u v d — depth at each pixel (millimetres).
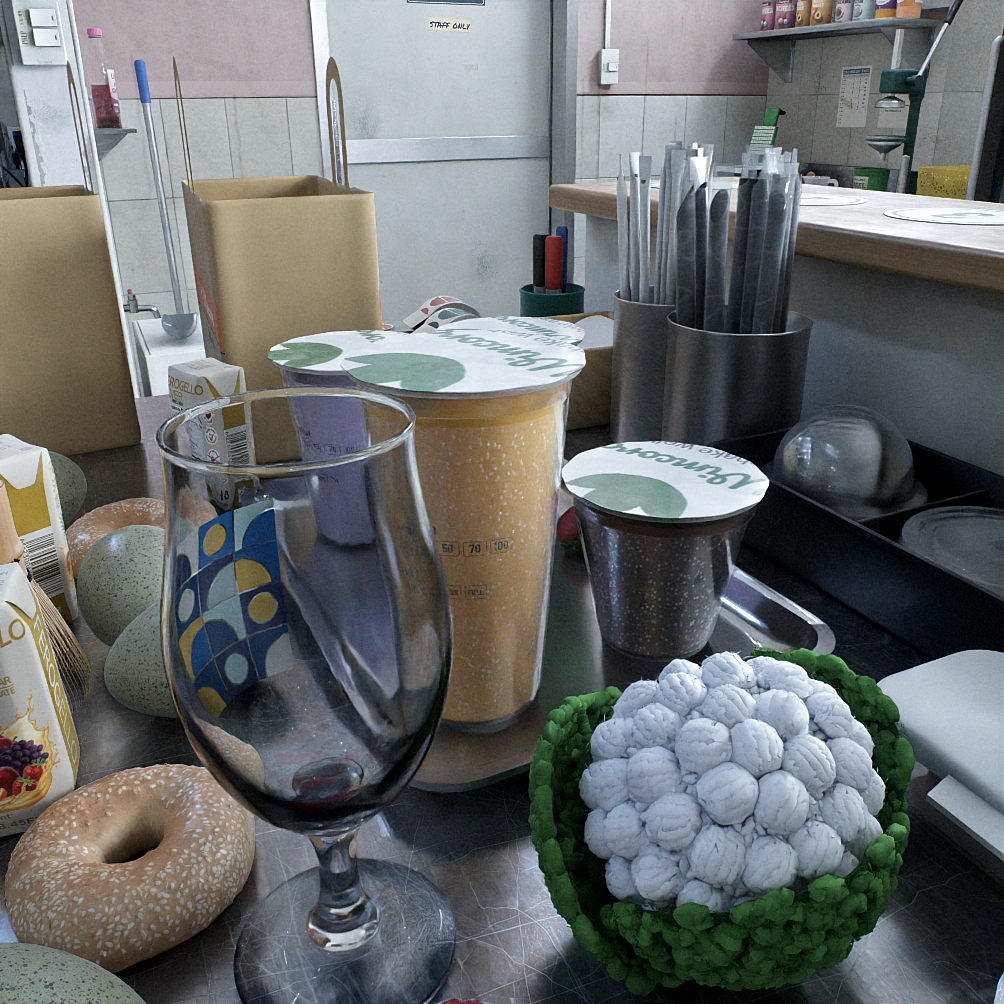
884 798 303
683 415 636
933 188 2732
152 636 391
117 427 751
